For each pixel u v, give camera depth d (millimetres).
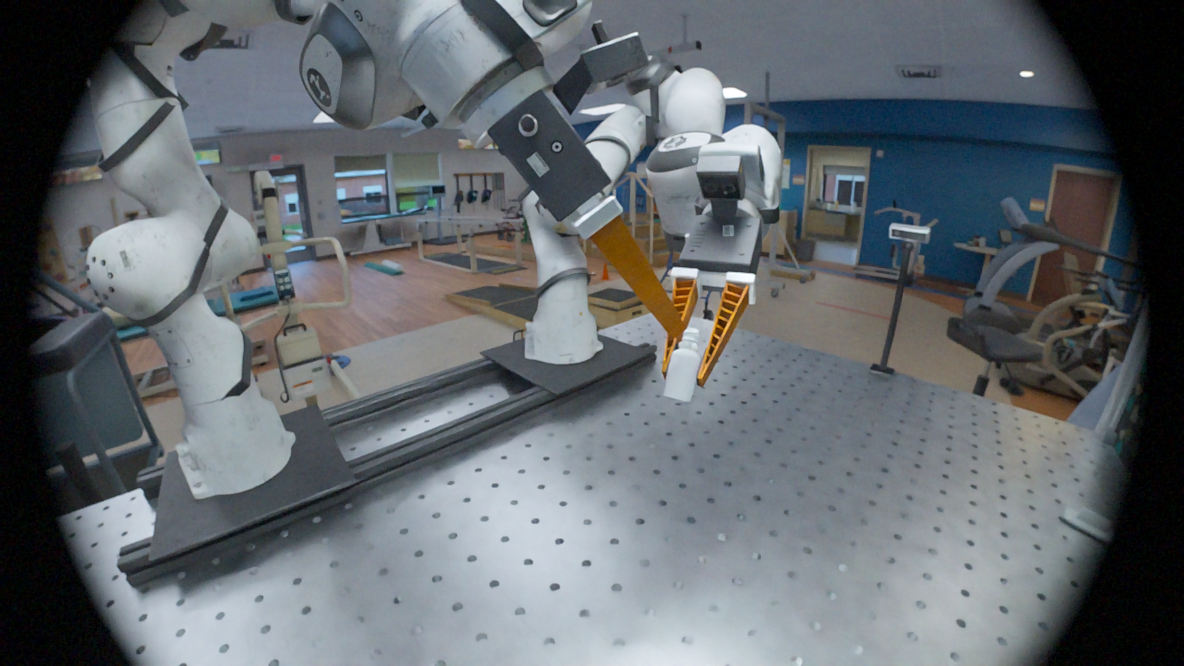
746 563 450
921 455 610
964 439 637
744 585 420
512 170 11377
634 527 519
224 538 428
